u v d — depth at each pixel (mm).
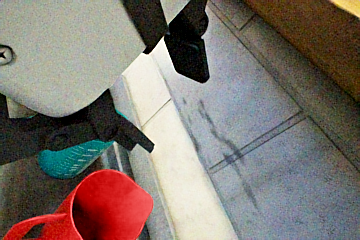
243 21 414
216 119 419
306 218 287
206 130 432
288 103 329
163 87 554
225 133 399
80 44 55
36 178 376
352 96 263
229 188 373
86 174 452
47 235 281
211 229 384
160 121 538
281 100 338
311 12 178
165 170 495
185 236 422
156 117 552
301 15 203
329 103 291
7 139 67
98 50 60
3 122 63
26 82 50
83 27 53
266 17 342
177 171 468
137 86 644
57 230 255
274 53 359
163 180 493
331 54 214
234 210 360
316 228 278
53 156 356
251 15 403
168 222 438
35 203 350
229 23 442
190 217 422
